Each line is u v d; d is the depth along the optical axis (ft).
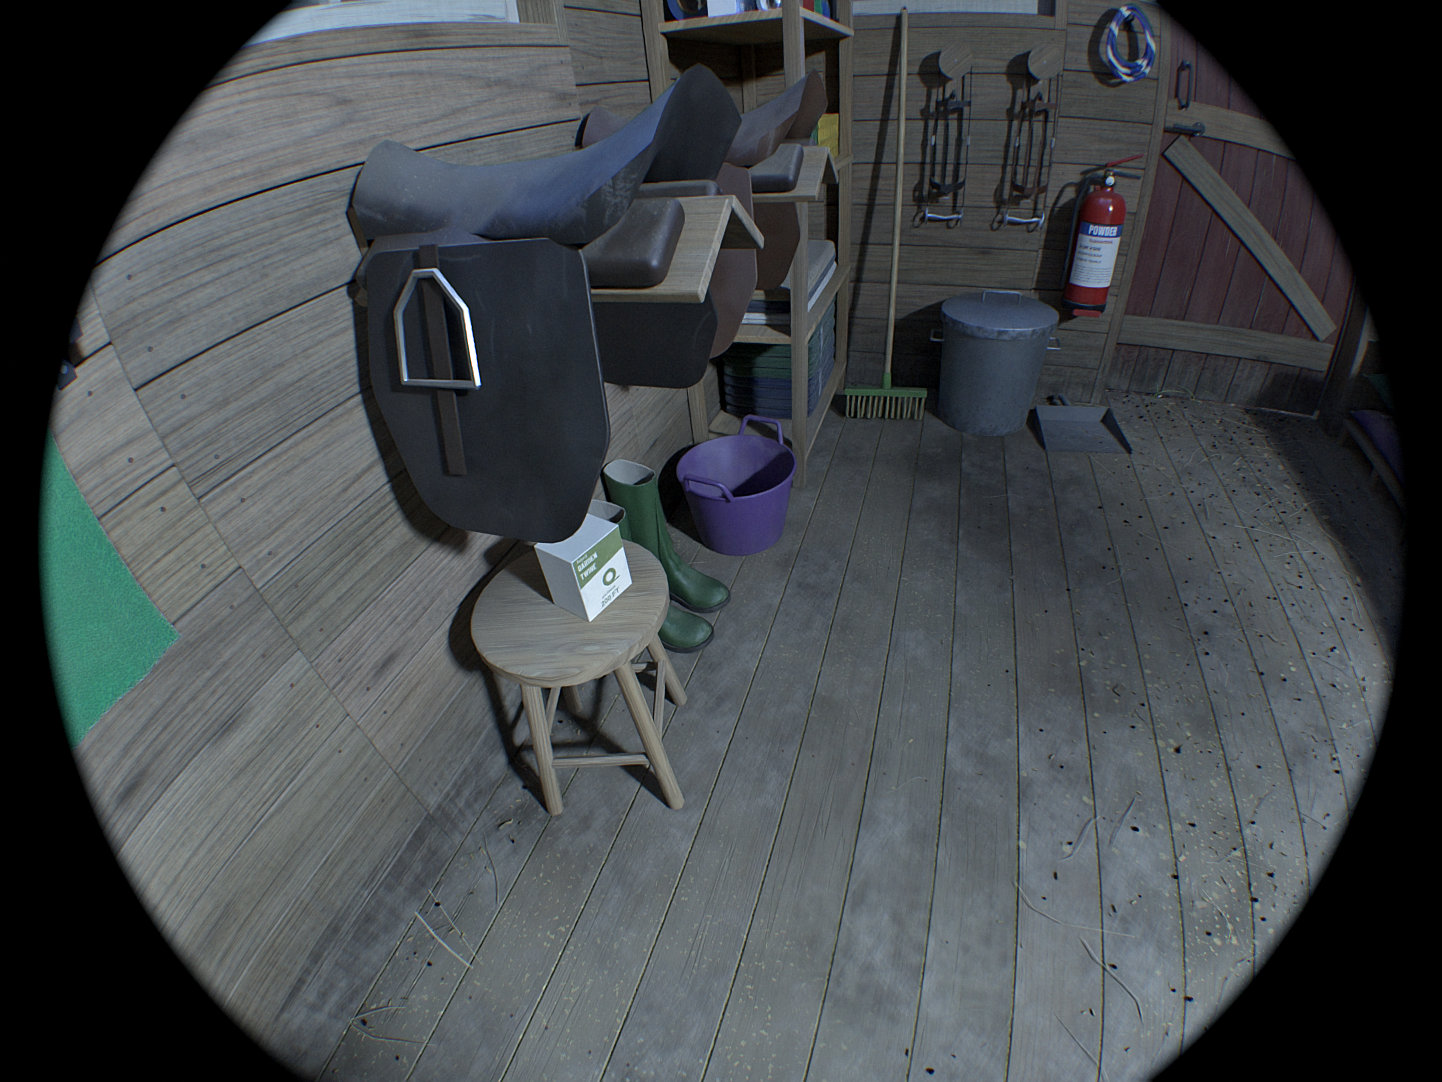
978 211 6.480
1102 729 3.822
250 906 2.214
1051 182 6.042
